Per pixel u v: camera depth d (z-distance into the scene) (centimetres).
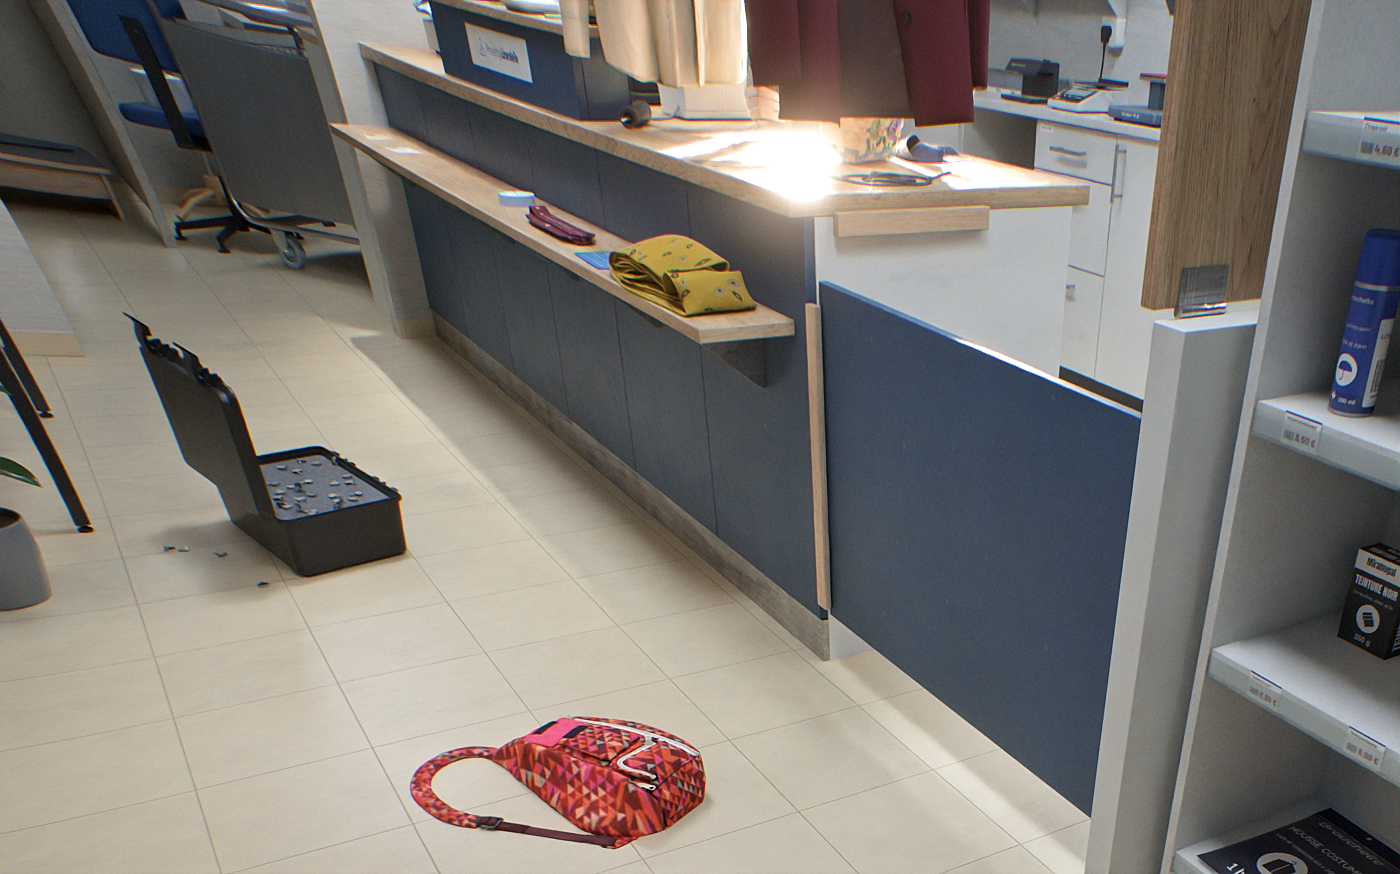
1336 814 203.3
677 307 233.7
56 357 415.7
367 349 454.9
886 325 209.6
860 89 222.3
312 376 423.1
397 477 348.2
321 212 524.4
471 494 340.6
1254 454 156.8
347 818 212.2
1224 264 153.3
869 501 233.4
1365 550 169.0
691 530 313.7
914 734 247.4
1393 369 164.0
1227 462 163.1
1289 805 206.7
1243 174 147.8
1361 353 143.7
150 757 224.2
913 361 206.0
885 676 267.3
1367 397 146.7
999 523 199.5
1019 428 187.3
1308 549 173.4
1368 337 142.5
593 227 299.5
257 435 370.5
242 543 304.8
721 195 241.9
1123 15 434.6
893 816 222.4
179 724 234.0
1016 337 257.3
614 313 309.7
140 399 389.9
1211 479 163.0
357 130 414.4
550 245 278.2
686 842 212.1
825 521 249.1
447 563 301.9
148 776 219.2
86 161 586.2
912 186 231.9
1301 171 137.4
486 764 228.7
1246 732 188.0
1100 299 423.3
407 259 457.3
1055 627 195.3
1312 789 208.3
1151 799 192.7
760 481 268.1
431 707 244.6
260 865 200.1
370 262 490.4
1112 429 169.8
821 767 234.9
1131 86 443.5
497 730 238.9
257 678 250.2
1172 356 150.2
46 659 251.3
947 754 241.6
